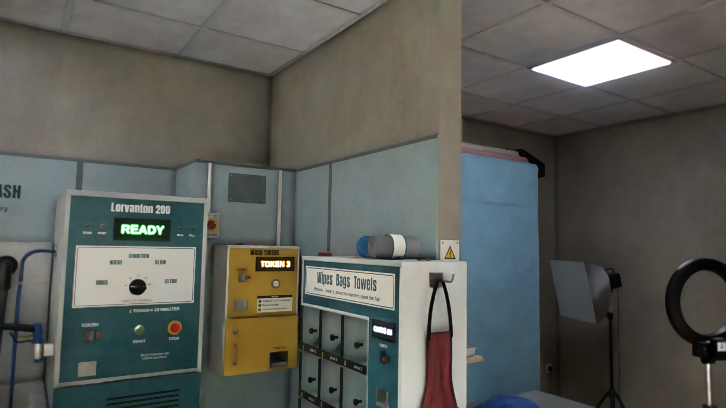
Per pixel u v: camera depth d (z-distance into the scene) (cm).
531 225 430.3
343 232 256.6
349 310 192.8
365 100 248.6
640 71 321.2
